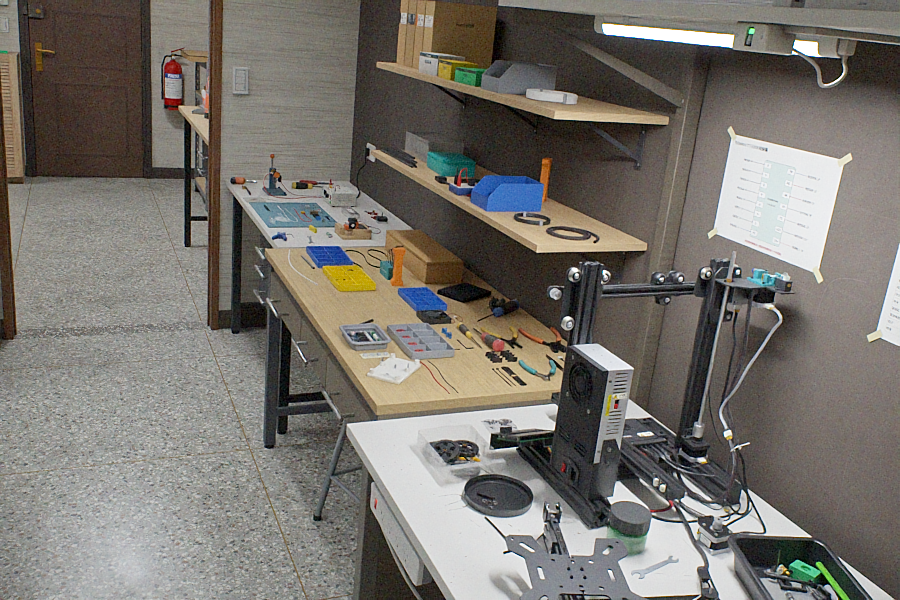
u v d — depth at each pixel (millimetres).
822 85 1069
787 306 1664
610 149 2198
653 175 2037
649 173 2051
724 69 1802
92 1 6919
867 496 1508
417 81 3418
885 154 1450
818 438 1604
